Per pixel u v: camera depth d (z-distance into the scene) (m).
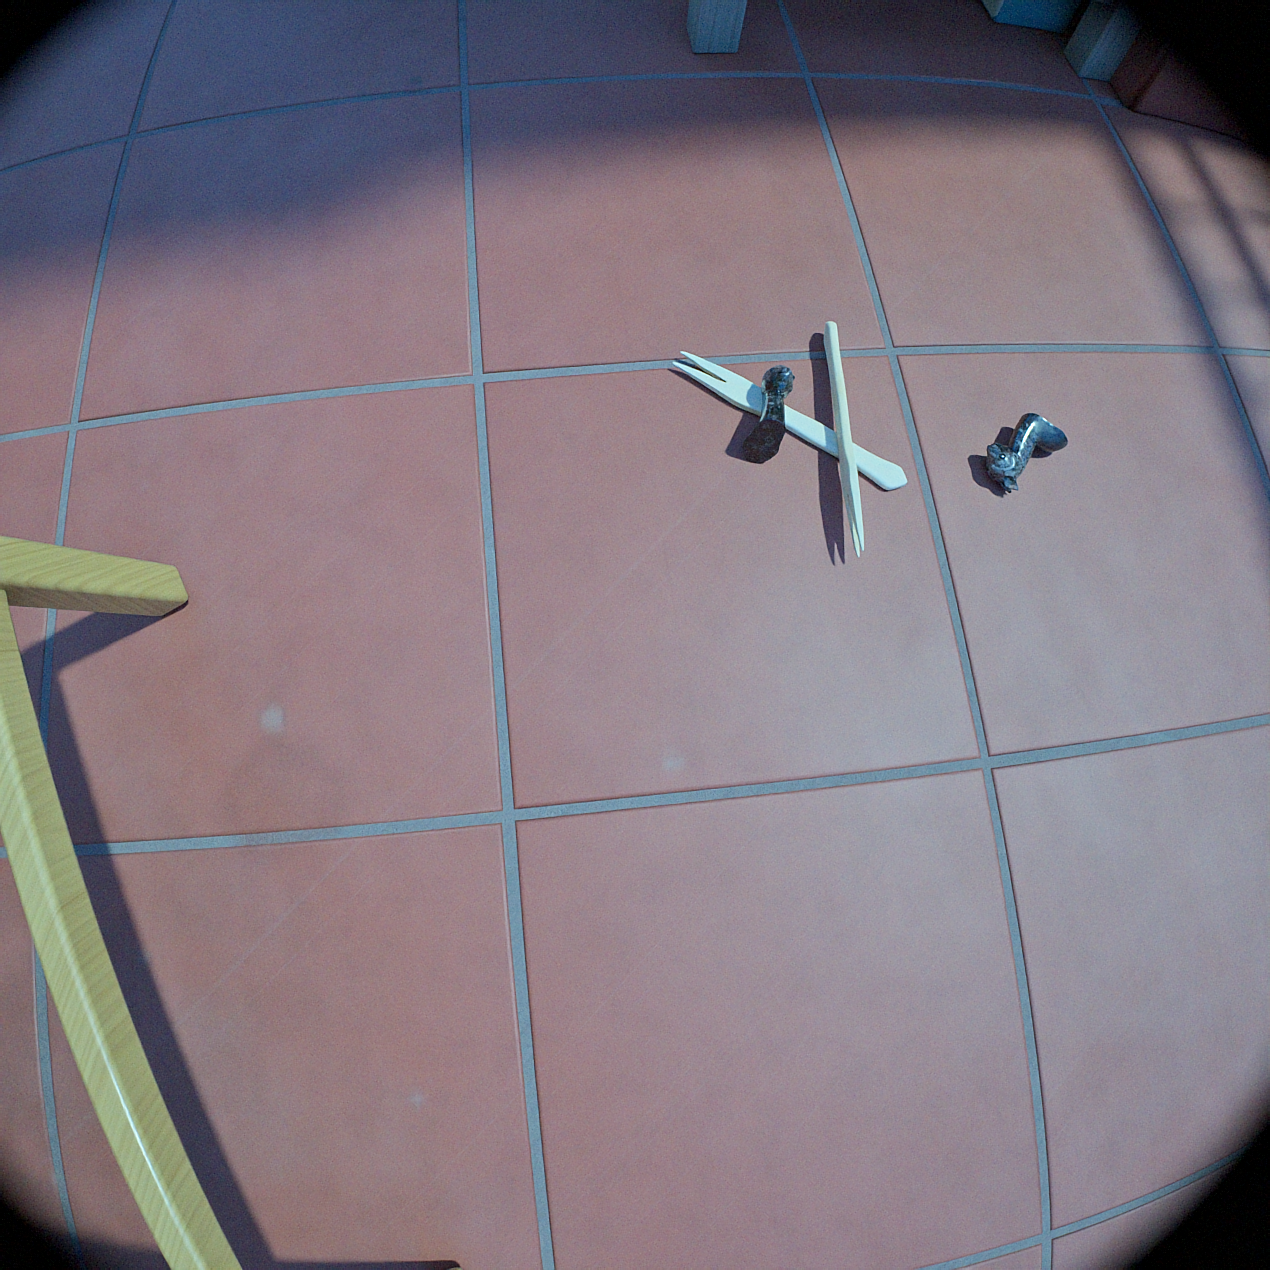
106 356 0.545
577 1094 0.426
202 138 0.604
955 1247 0.403
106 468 0.521
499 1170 0.414
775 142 0.610
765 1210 0.410
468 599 0.501
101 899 0.446
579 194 0.590
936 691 0.492
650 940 0.449
